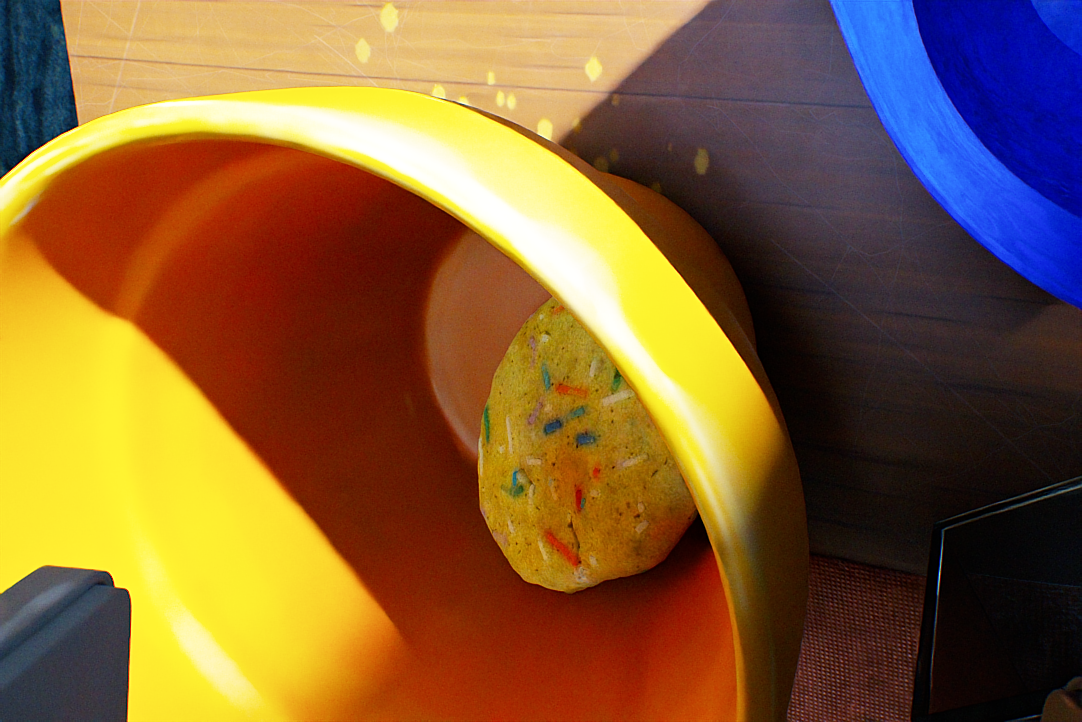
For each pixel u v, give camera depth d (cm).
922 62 11.5
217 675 20.6
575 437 21.7
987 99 18.2
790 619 13.0
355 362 24.7
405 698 21.5
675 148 23.4
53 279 16.6
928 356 22.7
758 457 12.7
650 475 20.1
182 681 20.3
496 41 24.2
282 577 22.3
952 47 18.1
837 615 25.5
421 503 25.5
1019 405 22.3
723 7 22.0
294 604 22.1
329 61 26.1
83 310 17.8
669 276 13.1
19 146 130.3
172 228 17.4
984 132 17.3
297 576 22.5
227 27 26.9
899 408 23.3
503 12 23.9
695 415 11.5
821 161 22.3
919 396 23.1
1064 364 21.7
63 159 13.5
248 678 20.8
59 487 19.0
